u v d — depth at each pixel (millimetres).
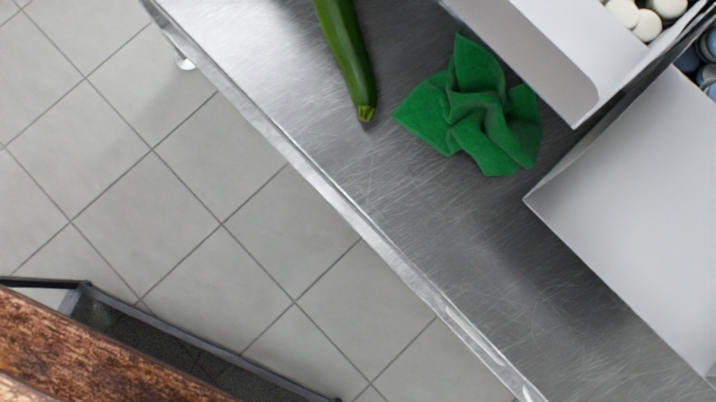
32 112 1708
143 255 1640
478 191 761
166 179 1677
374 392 1582
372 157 768
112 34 1750
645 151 647
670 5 775
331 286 1629
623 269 607
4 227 1651
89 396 1103
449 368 1594
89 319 1610
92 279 1628
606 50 630
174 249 1643
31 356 1115
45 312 1129
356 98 749
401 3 805
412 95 779
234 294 1624
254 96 781
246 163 1686
